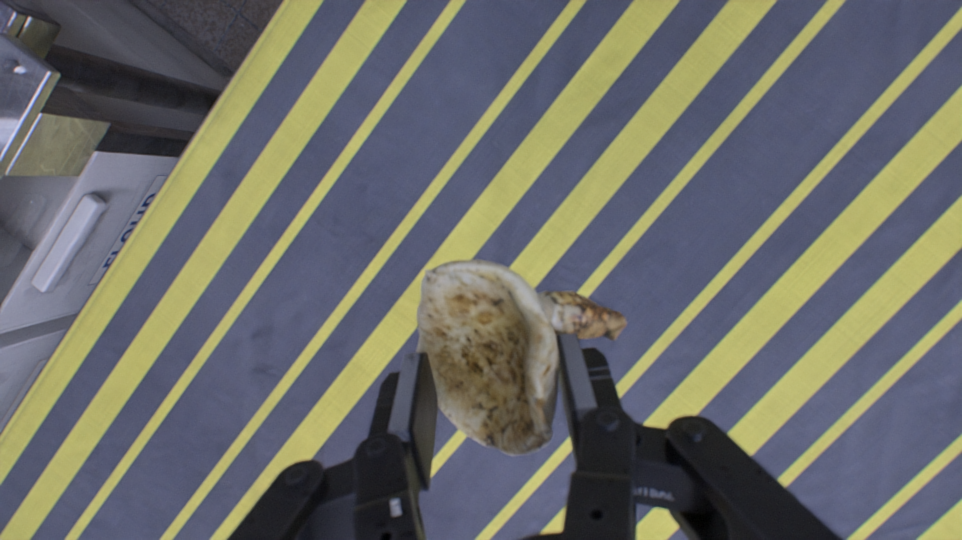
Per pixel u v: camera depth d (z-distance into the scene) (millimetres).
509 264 509
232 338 553
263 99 517
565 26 476
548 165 493
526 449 164
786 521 105
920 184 458
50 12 839
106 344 572
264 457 567
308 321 541
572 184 493
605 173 488
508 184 499
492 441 180
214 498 581
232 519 581
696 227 484
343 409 549
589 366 163
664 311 498
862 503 499
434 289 167
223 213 537
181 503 586
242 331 551
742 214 478
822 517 505
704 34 463
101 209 681
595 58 476
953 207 457
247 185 530
